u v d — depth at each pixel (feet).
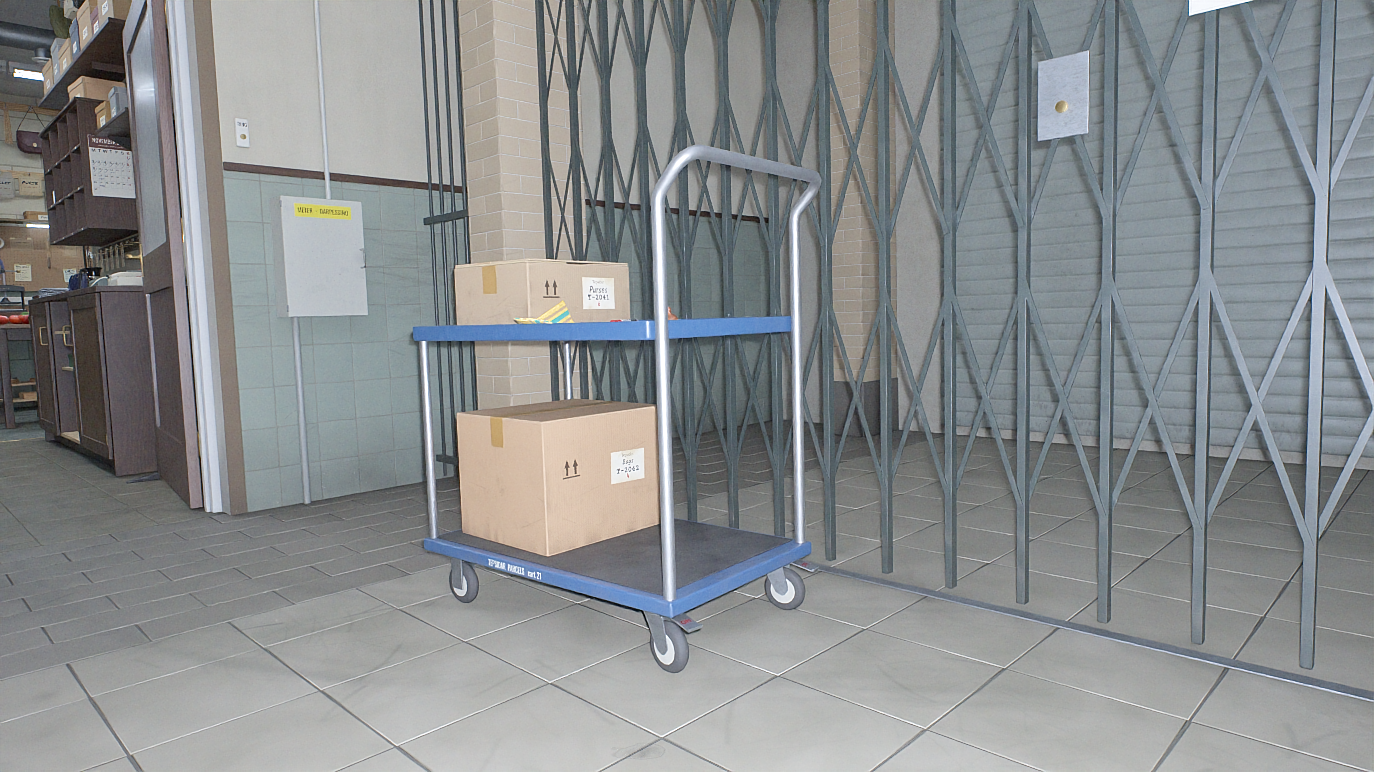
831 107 14.545
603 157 8.870
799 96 16.418
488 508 6.410
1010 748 4.178
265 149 10.010
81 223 15.201
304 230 10.004
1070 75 5.385
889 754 4.154
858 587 6.682
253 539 8.739
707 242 15.663
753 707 4.691
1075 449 12.766
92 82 14.652
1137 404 12.448
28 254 25.361
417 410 11.553
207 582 7.297
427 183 11.486
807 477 11.189
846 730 4.404
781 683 4.986
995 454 12.532
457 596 6.569
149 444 13.087
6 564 8.055
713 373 7.975
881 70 6.375
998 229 13.725
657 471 6.757
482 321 6.301
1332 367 10.772
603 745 4.322
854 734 4.360
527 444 6.002
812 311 16.601
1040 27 5.512
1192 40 11.584
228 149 9.719
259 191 9.979
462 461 6.609
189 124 9.714
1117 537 7.895
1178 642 5.420
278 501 10.267
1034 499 9.544
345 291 10.388
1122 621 5.806
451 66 11.733
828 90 6.791
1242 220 11.336
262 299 10.048
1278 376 11.204
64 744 4.493
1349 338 4.505
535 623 6.092
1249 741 4.185
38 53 18.817
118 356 12.749
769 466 12.071
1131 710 4.532
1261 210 11.189
